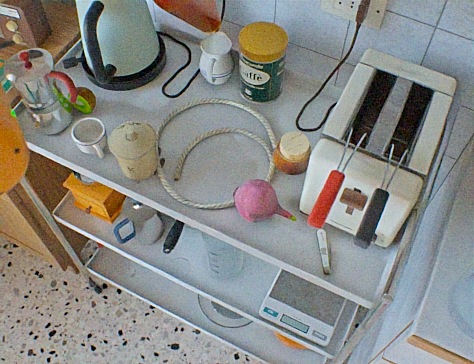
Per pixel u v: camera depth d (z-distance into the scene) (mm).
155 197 887
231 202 872
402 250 726
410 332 777
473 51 831
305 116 985
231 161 928
